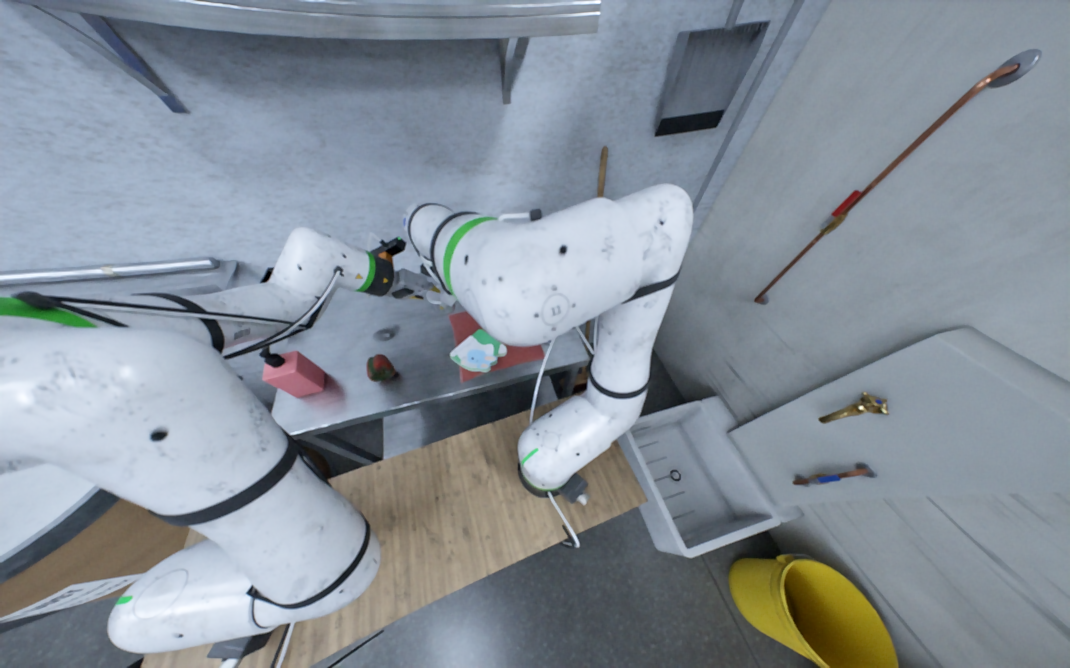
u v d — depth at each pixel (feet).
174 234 2.893
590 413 1.922
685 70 2.854
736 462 4.595
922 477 2.759
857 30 2.804
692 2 2.604
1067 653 2.664
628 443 4.778
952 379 2.453
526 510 2.331
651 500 4.443
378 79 2.392
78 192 2.551
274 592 1.279
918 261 2.689
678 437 5.664
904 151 2.534
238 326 1.593
